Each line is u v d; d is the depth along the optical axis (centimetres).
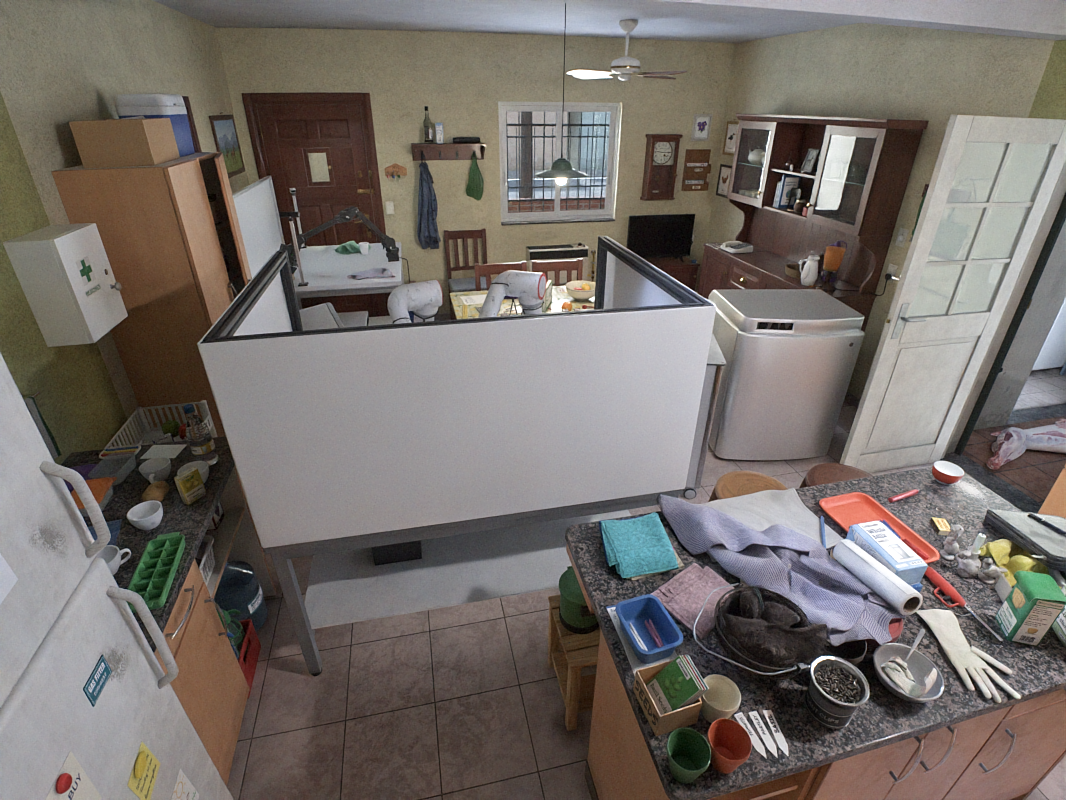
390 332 152.3
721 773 100.6
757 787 123.2
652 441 192.2
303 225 497.1
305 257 433.7
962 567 143.2
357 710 201.0
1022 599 122.4
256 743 189.4
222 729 170.2
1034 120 243.8
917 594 121.0
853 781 123.0
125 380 241.9
